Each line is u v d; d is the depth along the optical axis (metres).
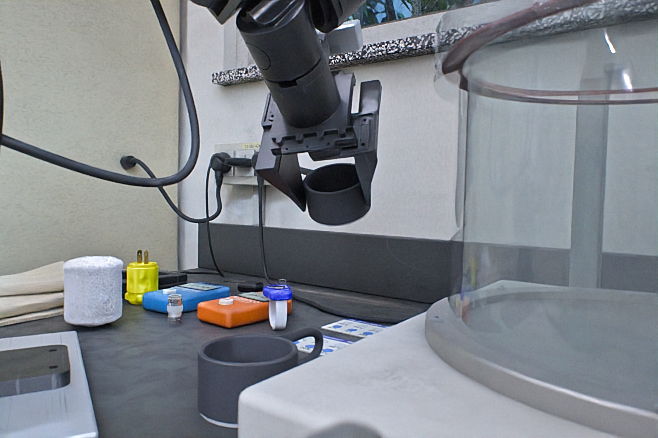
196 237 0.996
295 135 0.449
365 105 0.478
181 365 0.421
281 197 0.863
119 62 0.876
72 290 0.511
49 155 0.321
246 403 0.218
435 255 0.678
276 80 0.407
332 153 0.444
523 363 0.229
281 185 0.490
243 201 0.917
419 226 0.713
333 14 0.403
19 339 0.424
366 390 0.223
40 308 0.569
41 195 0.779
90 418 0.281
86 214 0.840
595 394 0.194
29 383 0.313
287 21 0.368
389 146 0.738
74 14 0.809
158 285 0.722
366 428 0.090
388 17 2.537
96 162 0.850
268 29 0.369
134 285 0.634
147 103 0.926
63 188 0.807
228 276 0.875
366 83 0.495
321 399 0.212
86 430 0.267
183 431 0.305
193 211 0.999
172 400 0.350
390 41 0.700
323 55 0.417
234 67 0.963
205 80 0.970
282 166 0.484
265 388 0.223
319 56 0.408
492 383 0.227
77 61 0.816
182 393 0.362
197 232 0.994
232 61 0.958
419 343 0.297
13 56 0.738
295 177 0.511
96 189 0.852
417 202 0.714
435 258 0.678
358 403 0.209
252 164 0.808
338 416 0.196
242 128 0.914
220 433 0.303
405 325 0.338
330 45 0.486
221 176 0.866
